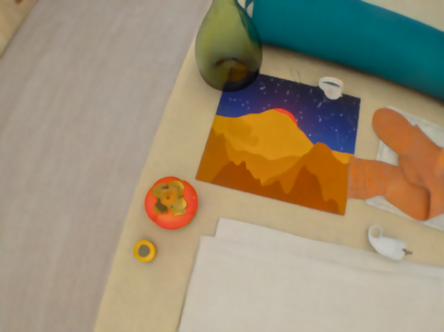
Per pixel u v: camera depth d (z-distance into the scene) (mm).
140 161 1222
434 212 508
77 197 1178
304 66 624
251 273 496
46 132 1269
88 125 1275
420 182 523
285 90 604
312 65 624
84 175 1206
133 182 1196
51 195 1181
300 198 538
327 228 523
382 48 526
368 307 473
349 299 479
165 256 511
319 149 565
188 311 479
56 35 1445
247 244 511
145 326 474
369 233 499
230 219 528
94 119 1284
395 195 532
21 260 1094
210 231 524
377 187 524
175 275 501
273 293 486
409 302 472
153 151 572
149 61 1370
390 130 571
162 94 1315
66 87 1339
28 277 1073
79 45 1415
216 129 579
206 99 601
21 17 1413
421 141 562
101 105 1304
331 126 579
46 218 1151
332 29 534
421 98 601
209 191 545
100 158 1228
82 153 1236
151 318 478
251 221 528
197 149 570
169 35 1415
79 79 1350
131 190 1186
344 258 504
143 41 1408
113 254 1110
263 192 542
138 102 1305
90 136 1259
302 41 563
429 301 470
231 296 485
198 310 479
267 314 475
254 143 570
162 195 490
